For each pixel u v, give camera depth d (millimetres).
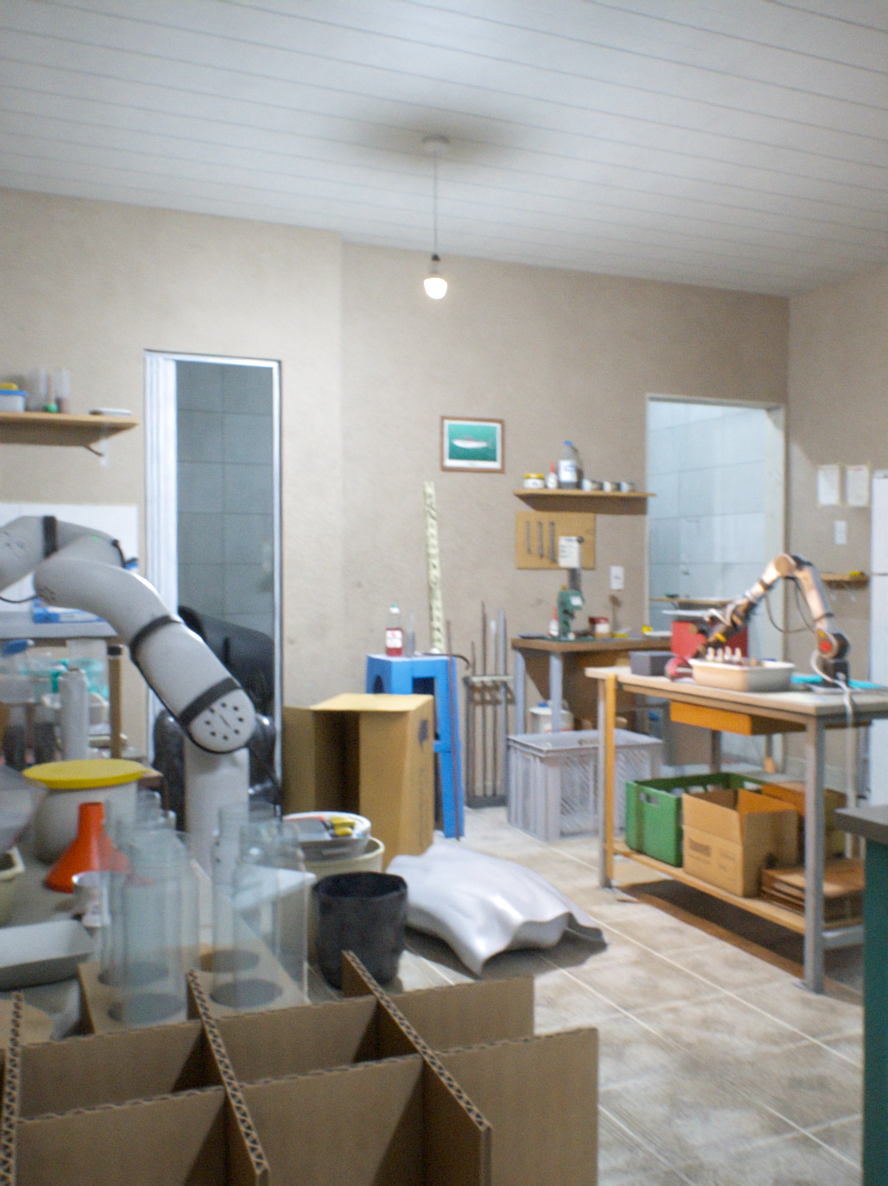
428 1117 332
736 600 6467
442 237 5070
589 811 4767
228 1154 313
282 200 4559
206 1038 355
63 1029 735
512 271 5476
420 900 3358
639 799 3837
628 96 3558
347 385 5137
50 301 4484
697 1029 2781
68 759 2172
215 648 5853
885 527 4699
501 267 5450
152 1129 307
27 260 4446
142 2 2965
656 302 5828
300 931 3303
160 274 4661
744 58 3294
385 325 5207
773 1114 2348
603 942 3429
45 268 4474
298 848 3302
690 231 4984
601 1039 2723
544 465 5573
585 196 4514
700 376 5954
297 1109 322
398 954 3079
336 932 3003
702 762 4160
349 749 4628
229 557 6566
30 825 1598
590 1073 355
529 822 4842
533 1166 348
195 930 937
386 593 5238
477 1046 343
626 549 5784
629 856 3836
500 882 3391
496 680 5373
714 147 3990
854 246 5218
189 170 4215
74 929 882
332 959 3025
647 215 4757
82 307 4536
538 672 5585
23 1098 343
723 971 3181
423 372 5292
